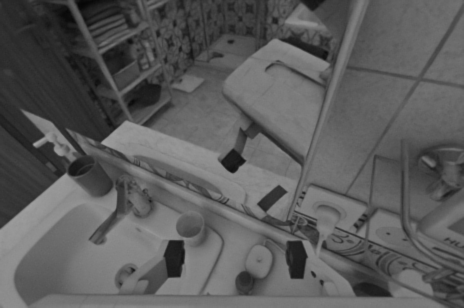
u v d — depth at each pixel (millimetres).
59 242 610
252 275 470
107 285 605
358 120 235
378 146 246
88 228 672
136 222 575
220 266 503
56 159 1606
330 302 101
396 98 203
